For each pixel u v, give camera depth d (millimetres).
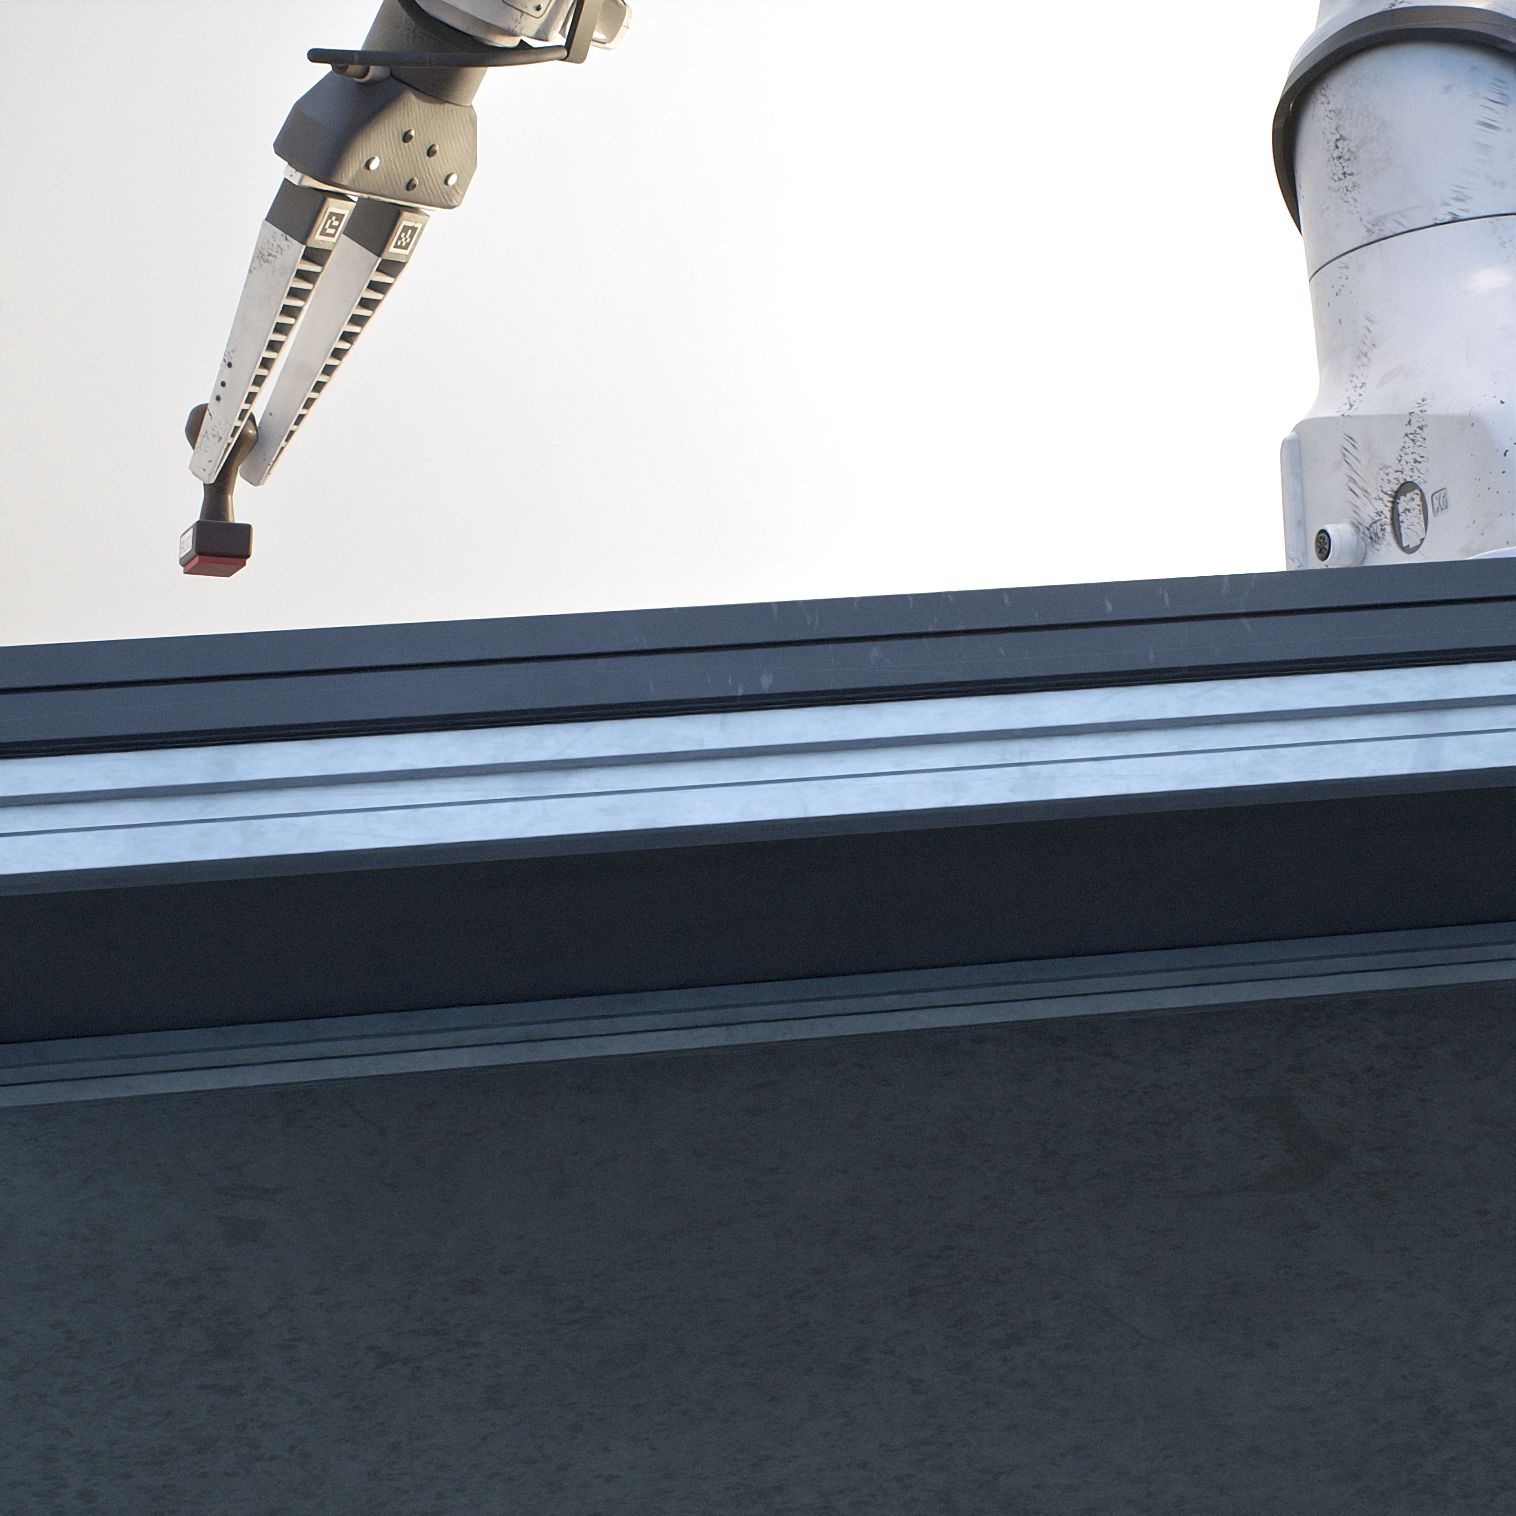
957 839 1311
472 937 1478
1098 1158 2167
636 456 1892
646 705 956
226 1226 2053
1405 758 1004
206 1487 2025
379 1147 2079
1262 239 1983
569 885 1333
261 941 1416
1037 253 1956
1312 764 999
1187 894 1595
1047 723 986
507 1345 2074
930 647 973
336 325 1451
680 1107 2120
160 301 1858
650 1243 2102
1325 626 996
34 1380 2017
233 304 1865
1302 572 996
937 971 1828
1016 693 986
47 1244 2031
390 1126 2083
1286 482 1188
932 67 1964
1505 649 1006
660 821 960
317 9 1902
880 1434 2110
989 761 989
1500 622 1006
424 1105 2089
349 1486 2042
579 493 1882
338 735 948
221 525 1432
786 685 963
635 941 1559
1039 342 1947
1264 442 1962
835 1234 2126
